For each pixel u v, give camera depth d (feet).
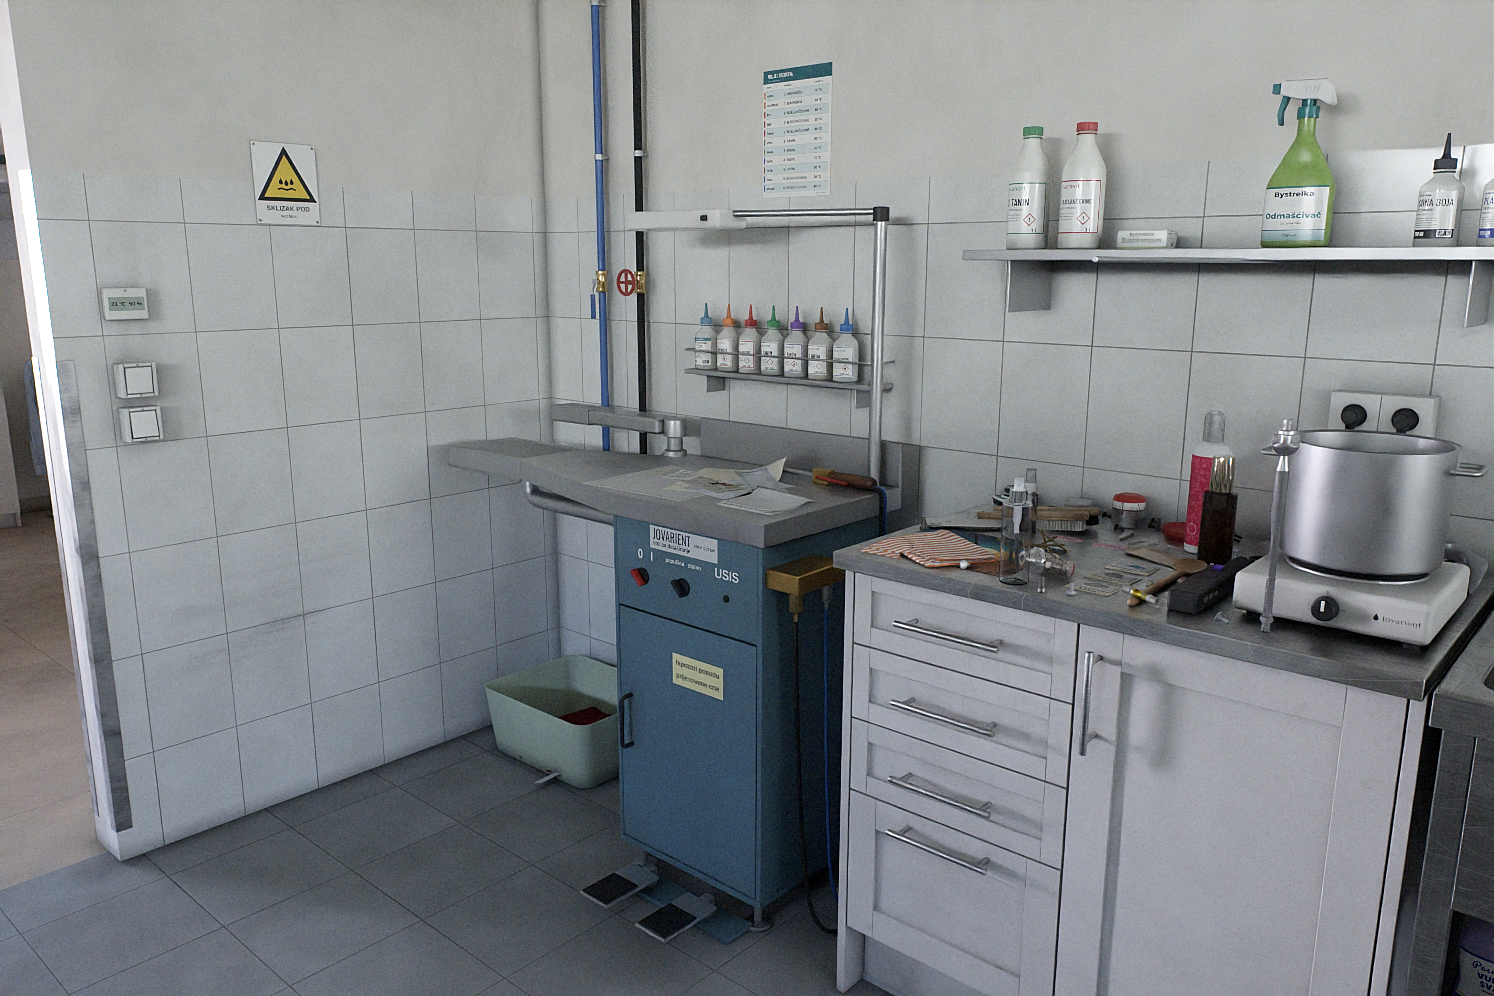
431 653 10.538
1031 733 5.899
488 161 10.236
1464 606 5.418
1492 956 5.597
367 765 10.186
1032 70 7.266
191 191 8.330
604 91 9.983
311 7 8.810
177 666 8.756
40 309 7.851
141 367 8.113
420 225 9.804
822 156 8.492
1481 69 5.672
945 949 6.490
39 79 7.503
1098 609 5.362
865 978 7.236
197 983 7.196
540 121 10.606
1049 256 6.630
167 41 8.061
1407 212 5.985
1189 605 5.261
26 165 7.569
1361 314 6.209
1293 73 6.247
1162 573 5.976
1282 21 6.243
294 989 7.136
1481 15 5.638
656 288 9.935
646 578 7.831
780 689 7.431
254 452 8.974
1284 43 6.254
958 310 7.914
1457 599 5.127
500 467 9.346
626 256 10.131
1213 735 5.237
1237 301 6.638
